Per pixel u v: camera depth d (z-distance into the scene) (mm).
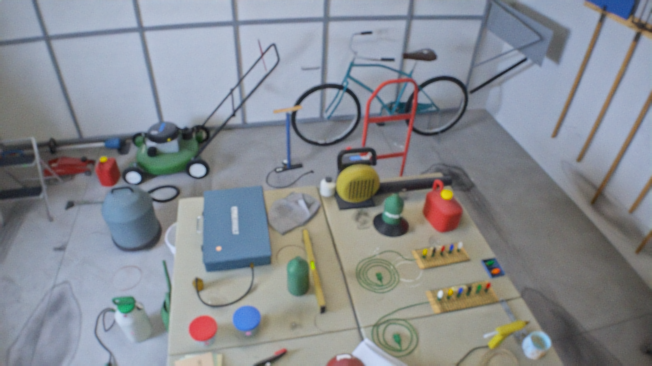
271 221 2086
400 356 1551
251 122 4128
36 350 2240
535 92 3754
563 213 3289
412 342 1602
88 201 3194
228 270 1855
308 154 3821
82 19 3192
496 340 1550
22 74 3358
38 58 3305
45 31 3161
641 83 2629
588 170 3213
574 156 3354
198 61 3630
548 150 3668
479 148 3985
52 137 3628
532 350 1499
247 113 4065
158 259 2816
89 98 3634
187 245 1961
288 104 4089
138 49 3450
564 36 3294
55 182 3413
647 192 2676
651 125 2592
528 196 3446
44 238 2916
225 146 3885
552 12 3389
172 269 2755
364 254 1951
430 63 4088
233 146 3888
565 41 3291
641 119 2666
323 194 2240
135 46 3428
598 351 2330
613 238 3011
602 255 2935
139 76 3605
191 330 1528
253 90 3160
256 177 3541
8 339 2276
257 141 3963
